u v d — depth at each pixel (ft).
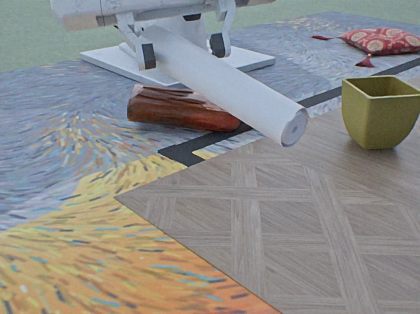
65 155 2.322
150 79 3.222
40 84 3.258
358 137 2.390
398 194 2.026
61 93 3.104
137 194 2.002
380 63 3.812
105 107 2.894
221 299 1.471
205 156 2.329
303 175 2.163
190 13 1.470
